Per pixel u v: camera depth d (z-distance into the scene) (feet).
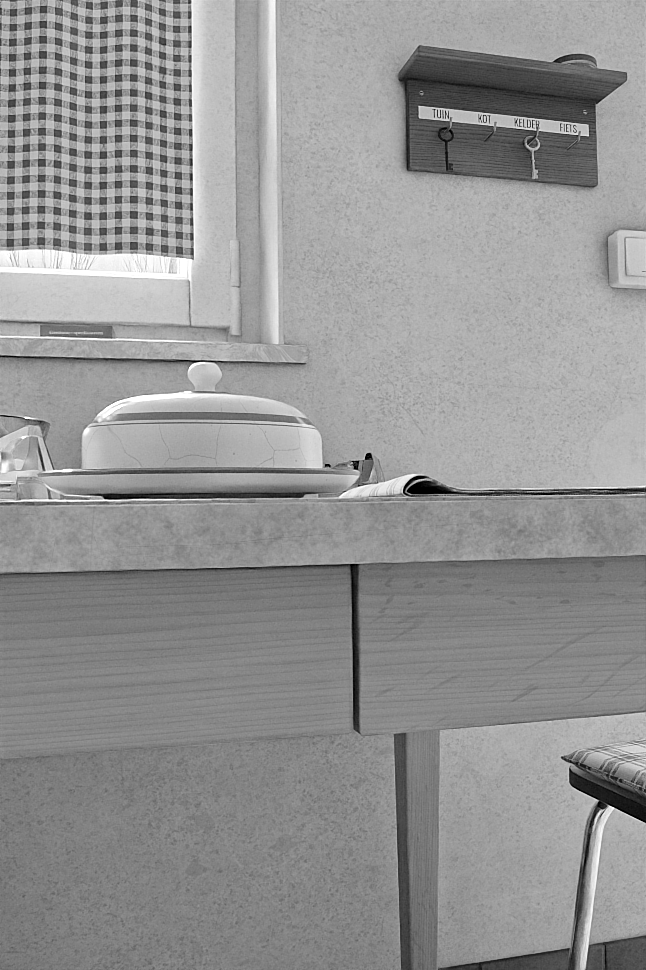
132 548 1.298
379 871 4.207
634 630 1.739
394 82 4.322
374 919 4.195
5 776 3.810
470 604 1.657
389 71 4.317
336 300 4.223
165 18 4.391
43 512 1.269
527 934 4.385
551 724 4.442
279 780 4.101
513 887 4.372
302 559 1.359
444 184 4.372
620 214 4.609
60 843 3.858
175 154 4.385
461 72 4.236
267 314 4.384
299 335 4.175
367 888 4.190
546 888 4.416
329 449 4.197
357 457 4.230
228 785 4.043
